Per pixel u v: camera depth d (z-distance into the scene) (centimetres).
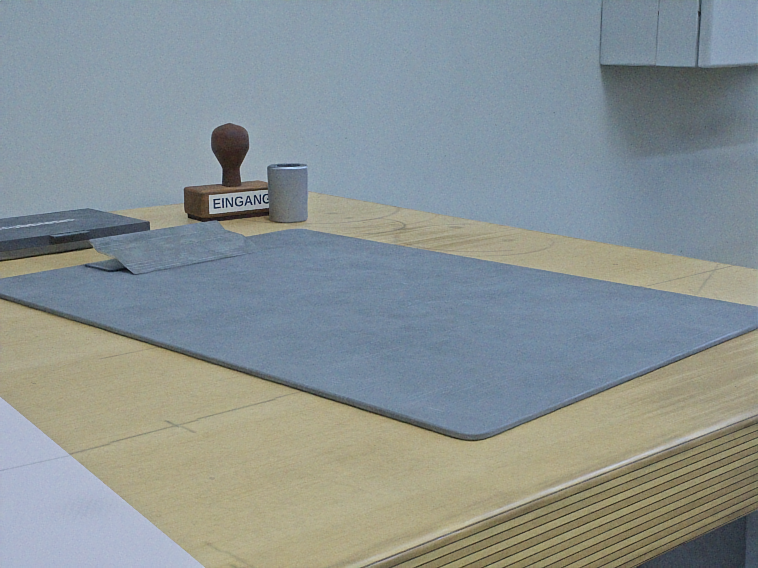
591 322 52.3
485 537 32.8
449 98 107.1
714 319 52.8
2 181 80.9
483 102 110.1
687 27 111.3
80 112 83.8
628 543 37.5
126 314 54.0
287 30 94.2
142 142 87.4
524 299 56.7
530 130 115.0
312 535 31.4
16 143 81.1
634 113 125.1
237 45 91.4
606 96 121.6
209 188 81.0
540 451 37.5
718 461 40.2
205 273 62.7
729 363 47.1
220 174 92.4
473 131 109.9
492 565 33.3
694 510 39.7
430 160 106.9
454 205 109.9
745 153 140.3
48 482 35.0
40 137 82.2
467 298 56.9
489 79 110.1
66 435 39.1
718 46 110.7
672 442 38.4
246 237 73.2
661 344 48.8
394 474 35.6
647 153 127.8
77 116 83.7
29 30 80.4
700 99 132.5
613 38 118.0
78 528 31.9
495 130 111.8
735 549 64.8
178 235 68.4
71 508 33.2
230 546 30.8
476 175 111.1
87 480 35.2
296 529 31.8
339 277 61.7
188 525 32.1
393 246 70.1
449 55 106.2
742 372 45.9
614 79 122.0
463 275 62.1
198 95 89.9
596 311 54.3
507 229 77.4
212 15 89.5
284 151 96.0
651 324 52.0
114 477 35.5
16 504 33.5
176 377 45.4
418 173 106.2
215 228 70.4
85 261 67.4
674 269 64.9
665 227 132.3
